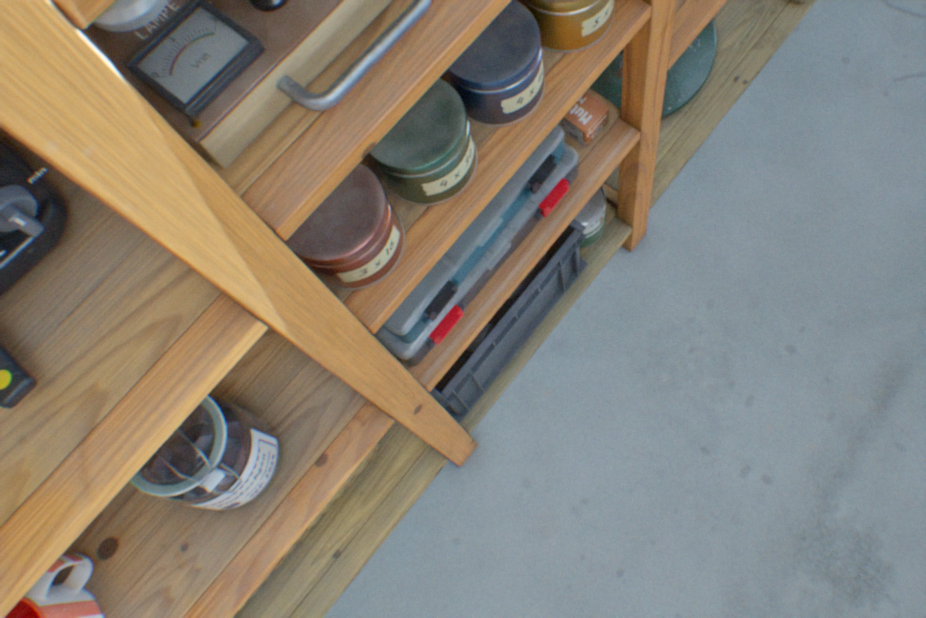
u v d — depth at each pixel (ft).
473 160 2.504
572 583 4.241
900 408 4.489
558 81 2.648
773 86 5.194
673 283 4.773
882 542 4.260
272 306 1.864
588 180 3.446
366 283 2.407
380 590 4.260
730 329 4.669
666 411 4.524
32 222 1.733
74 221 1.957
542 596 4.225
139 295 1.888
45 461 1.767
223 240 1.574
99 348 1.849
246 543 2.899
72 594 2.779
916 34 5.289
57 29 1.040
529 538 4.323
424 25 1.864
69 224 1.955
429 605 4.228
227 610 2.824
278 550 2.885
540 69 2.505
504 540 4.324
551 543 4.311
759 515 4.324
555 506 4.373
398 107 1.812
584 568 4.264
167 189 1.369
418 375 3.188
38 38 1.026
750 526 4.307
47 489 1.746
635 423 4.508
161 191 1.360
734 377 4.576
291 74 1.731
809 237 4.842
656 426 4.498
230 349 1.838
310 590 3.917
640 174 3.936
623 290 4.769
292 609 3.890
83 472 1.756
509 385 4.602
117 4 1.659
